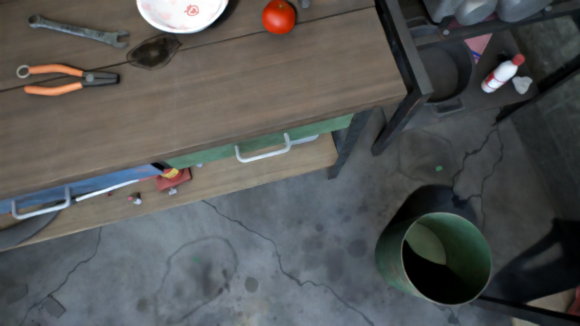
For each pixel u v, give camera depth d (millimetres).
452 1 871
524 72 1295
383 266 1274
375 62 676
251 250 1406
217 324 1333
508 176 1485
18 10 709
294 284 1371
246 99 655
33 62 677
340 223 1434
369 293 1362
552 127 1340
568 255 1398
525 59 1385
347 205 1453
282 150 733
